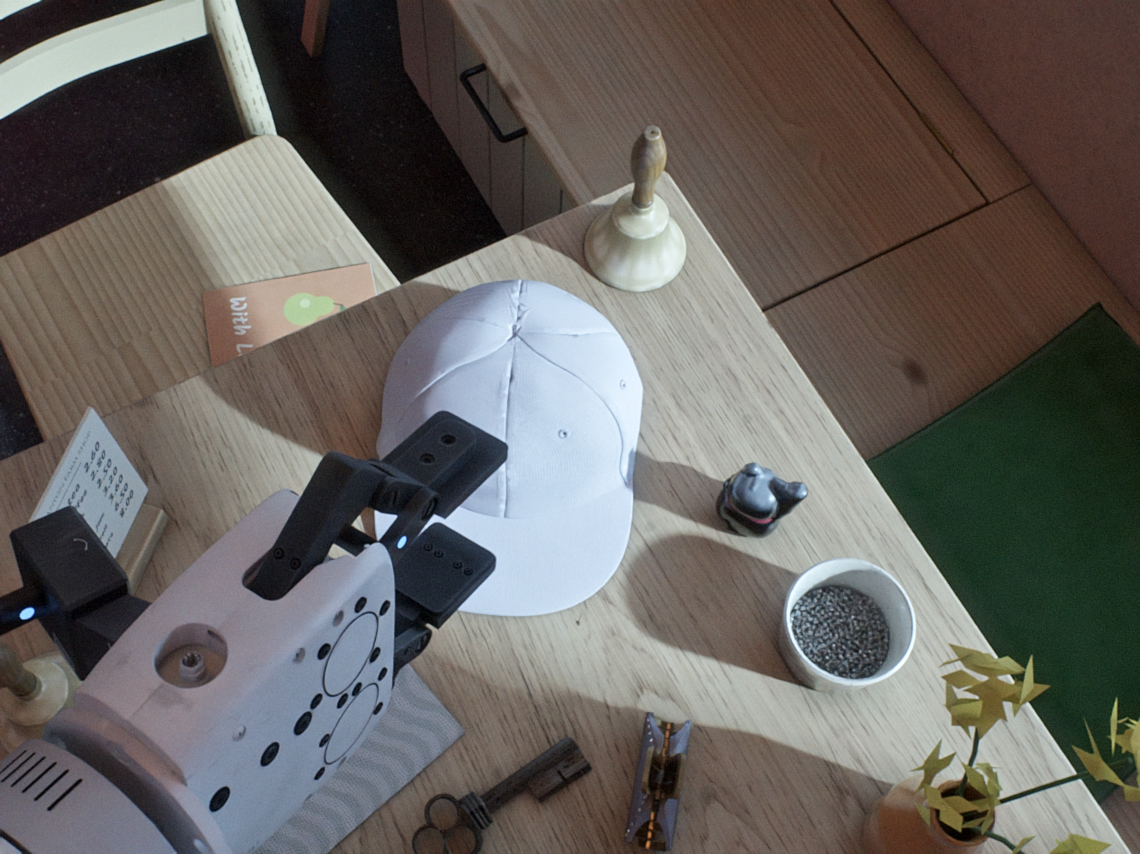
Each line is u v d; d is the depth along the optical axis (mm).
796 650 915
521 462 943
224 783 397
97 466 889
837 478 1028
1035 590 1219
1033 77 1418
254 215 1447
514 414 930
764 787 934
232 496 1009
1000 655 1211
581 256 1101
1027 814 931
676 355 1067
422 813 920
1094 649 1203
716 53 1552
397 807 922
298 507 419
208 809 395
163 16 1342
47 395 1355
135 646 396
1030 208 1478
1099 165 1386
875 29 1572
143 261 1420
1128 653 1200
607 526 997
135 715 383
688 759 940
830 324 1413
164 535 995
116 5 2121
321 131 2036
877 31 1571
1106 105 1338
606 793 929
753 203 1471
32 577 454
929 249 1453
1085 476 1257
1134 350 1342
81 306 1397
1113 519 1242
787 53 1554
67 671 911
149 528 974
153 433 1028
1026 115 1456
